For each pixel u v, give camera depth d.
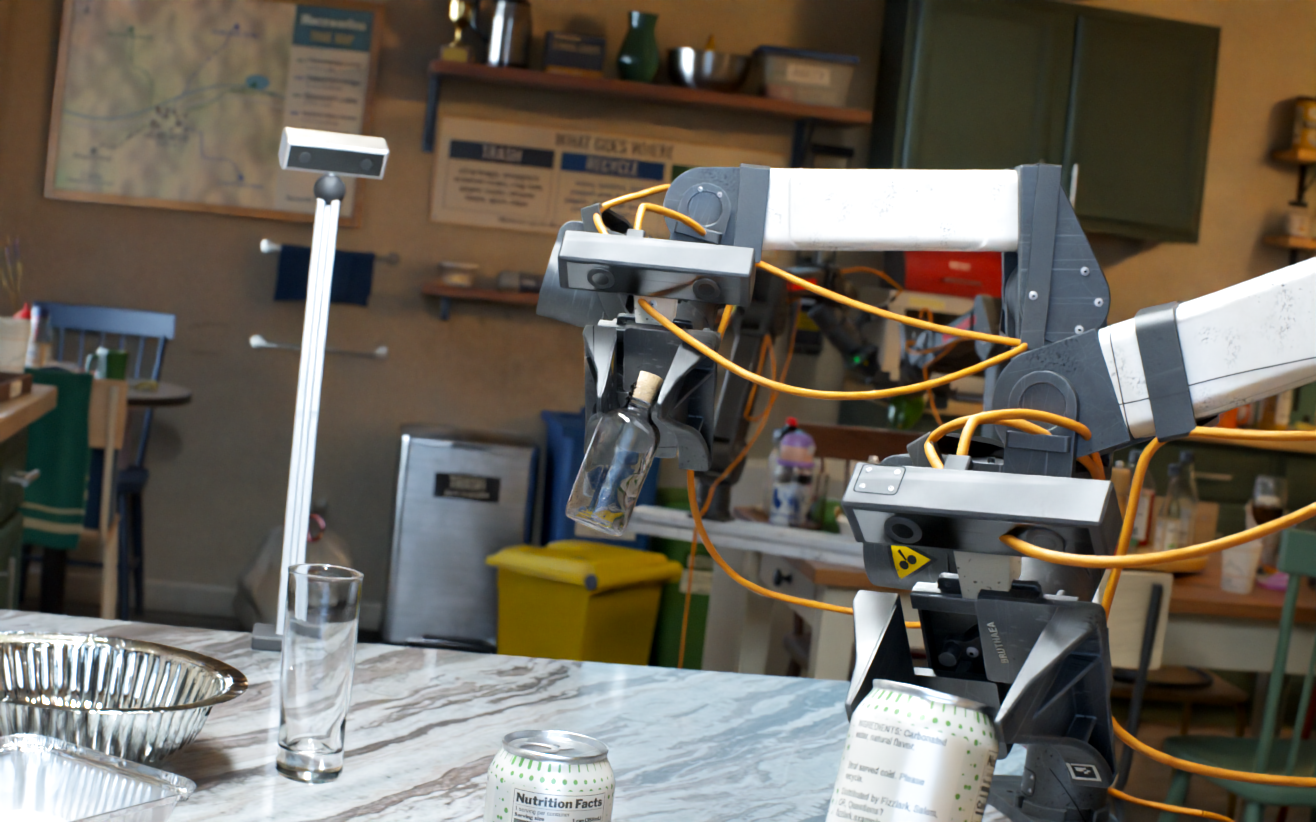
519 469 6.001
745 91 6.357
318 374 1.784
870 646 0.939
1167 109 6.225
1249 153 6.608
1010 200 1.416
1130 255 6.584
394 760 1.469
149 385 5.399
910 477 0.954
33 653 1.440
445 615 6.014
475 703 1.679
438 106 6.231
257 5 6.104
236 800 1.319
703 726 1.688
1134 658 3.377
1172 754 3.769
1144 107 6.214
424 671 1.777
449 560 6.000
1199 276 6.625
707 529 3.700
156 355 6.059
